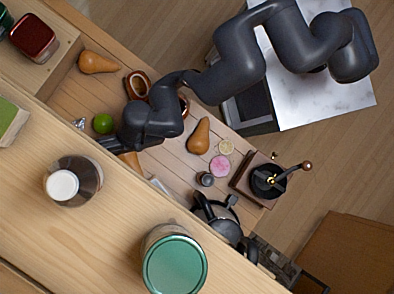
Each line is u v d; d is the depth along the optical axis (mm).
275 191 1440
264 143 2497
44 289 743
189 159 1544
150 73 1534
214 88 1098
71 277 744
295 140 2517
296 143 2518
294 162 2514
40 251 739
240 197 1561
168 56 2447
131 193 757
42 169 742
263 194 1433
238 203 1560
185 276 640
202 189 1547
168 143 1537
